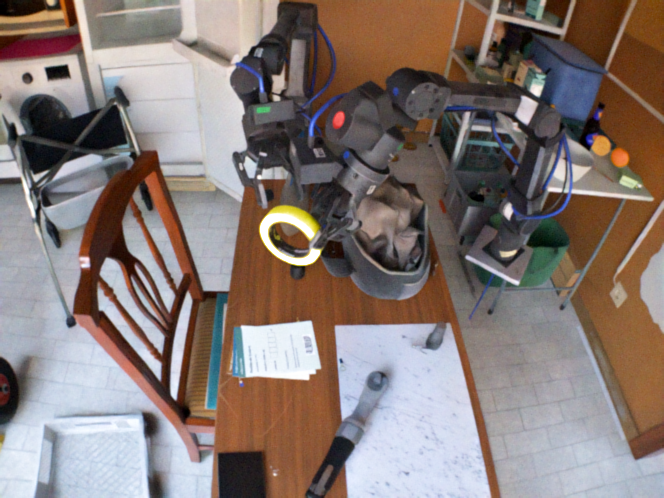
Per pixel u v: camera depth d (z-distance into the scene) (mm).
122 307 744
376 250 844
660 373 1226
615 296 1532
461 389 717
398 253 842
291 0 2059
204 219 2071
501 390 1515
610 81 1512
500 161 2389
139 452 1223
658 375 1235
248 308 812
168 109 1877
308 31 908
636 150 1397
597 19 1530
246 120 694
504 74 1804
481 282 1894
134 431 1270
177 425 929
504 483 1239
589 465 1269
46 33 1842
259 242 943
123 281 1743
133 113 1867
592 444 1332
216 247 1942
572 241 1884
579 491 1197
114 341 637
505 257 936
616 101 1491
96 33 1598
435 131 2731
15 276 1676
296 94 1057
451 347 782
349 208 602
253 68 645
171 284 1019
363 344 775
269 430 640
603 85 1564
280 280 870
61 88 1671
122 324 1585
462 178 2208
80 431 1224
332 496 569
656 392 1232
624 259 1484
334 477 568
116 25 1798
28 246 1822
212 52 1475
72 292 1663
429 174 2512
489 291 1881
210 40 1449
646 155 1341
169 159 2085
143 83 1761
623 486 1202
